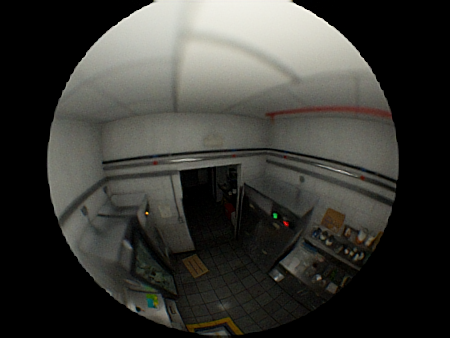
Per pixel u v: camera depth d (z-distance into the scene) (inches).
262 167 91.14
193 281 47.27
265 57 10.66
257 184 71.84
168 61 12.45
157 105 37.28
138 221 34.72
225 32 6.13
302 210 38.24
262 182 74.77
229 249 86.98
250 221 71.02
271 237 50.34
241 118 73.17
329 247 25.26
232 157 73.61
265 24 3.79
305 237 51.14
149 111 42.93
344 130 29.32
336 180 35.66
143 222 39.39
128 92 18.57
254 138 81.27
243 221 80.29
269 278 46.55
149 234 40.17
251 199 69.92
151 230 45.24
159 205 61.27
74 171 13.01
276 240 46.31
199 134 63.91
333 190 38.08
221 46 9.08
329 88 13.85
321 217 40.80
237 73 17.18
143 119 47.67
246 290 38.73
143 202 47.14
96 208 24.52
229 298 32.07
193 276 51.44
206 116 63.11
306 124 52.60
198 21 3.86
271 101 37.21
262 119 80.86
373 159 13.38
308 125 51.39
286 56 8.91
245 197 76.03
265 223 56.16
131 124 44.87
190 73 16.36
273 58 10.43
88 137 23.14
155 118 50.78
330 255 25.22
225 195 138.20
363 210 15.88
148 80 17.00
